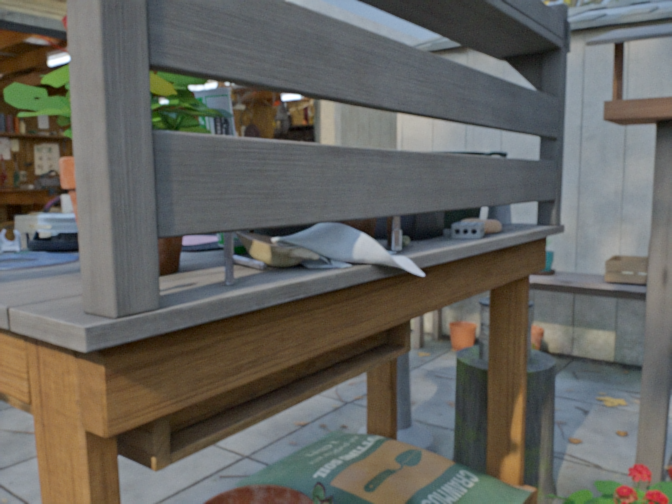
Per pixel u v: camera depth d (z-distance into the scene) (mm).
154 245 492
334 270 718
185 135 514
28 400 578
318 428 2356
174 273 705
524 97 1175
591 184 3162
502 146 3423
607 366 3117
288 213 629
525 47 1335
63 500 558
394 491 1283
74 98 468
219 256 866
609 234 3134
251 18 568
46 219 964
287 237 735
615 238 3119
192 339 570
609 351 3193
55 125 8480
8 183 8007
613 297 2916
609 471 1993
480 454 1777
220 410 705
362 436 1555
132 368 519
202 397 585
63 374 532
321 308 732
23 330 503
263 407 729
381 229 1094
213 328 591
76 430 528
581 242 3221
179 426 657
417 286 930
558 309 3330
